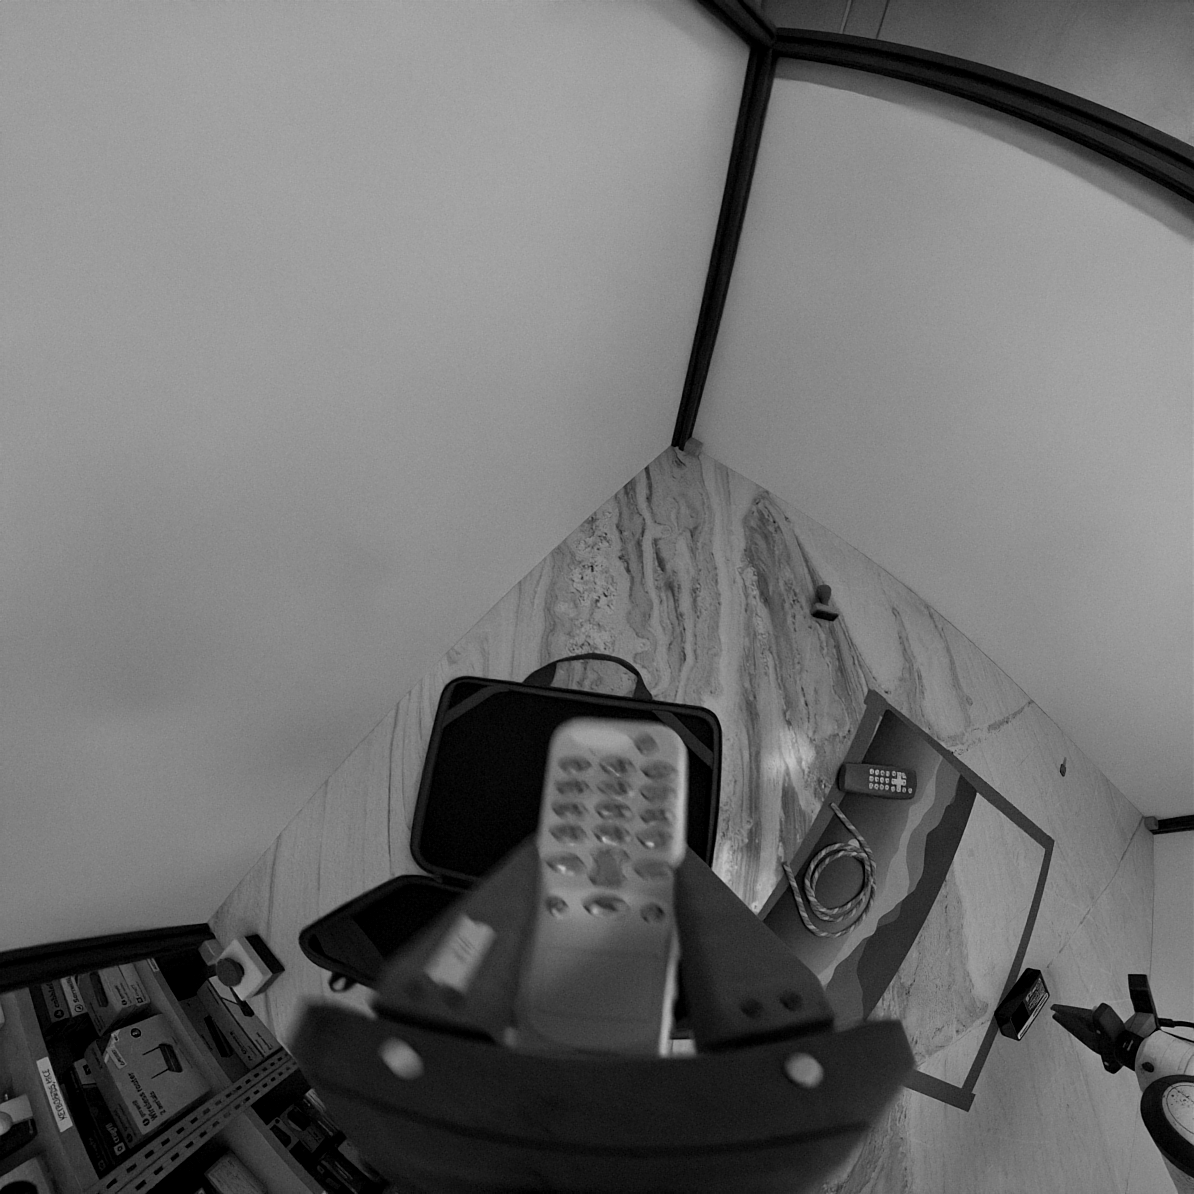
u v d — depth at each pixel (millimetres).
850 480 680
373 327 236
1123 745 441
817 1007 53
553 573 692
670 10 139
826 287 461
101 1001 324
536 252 298
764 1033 51
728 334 632
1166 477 228
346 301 204
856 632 672
